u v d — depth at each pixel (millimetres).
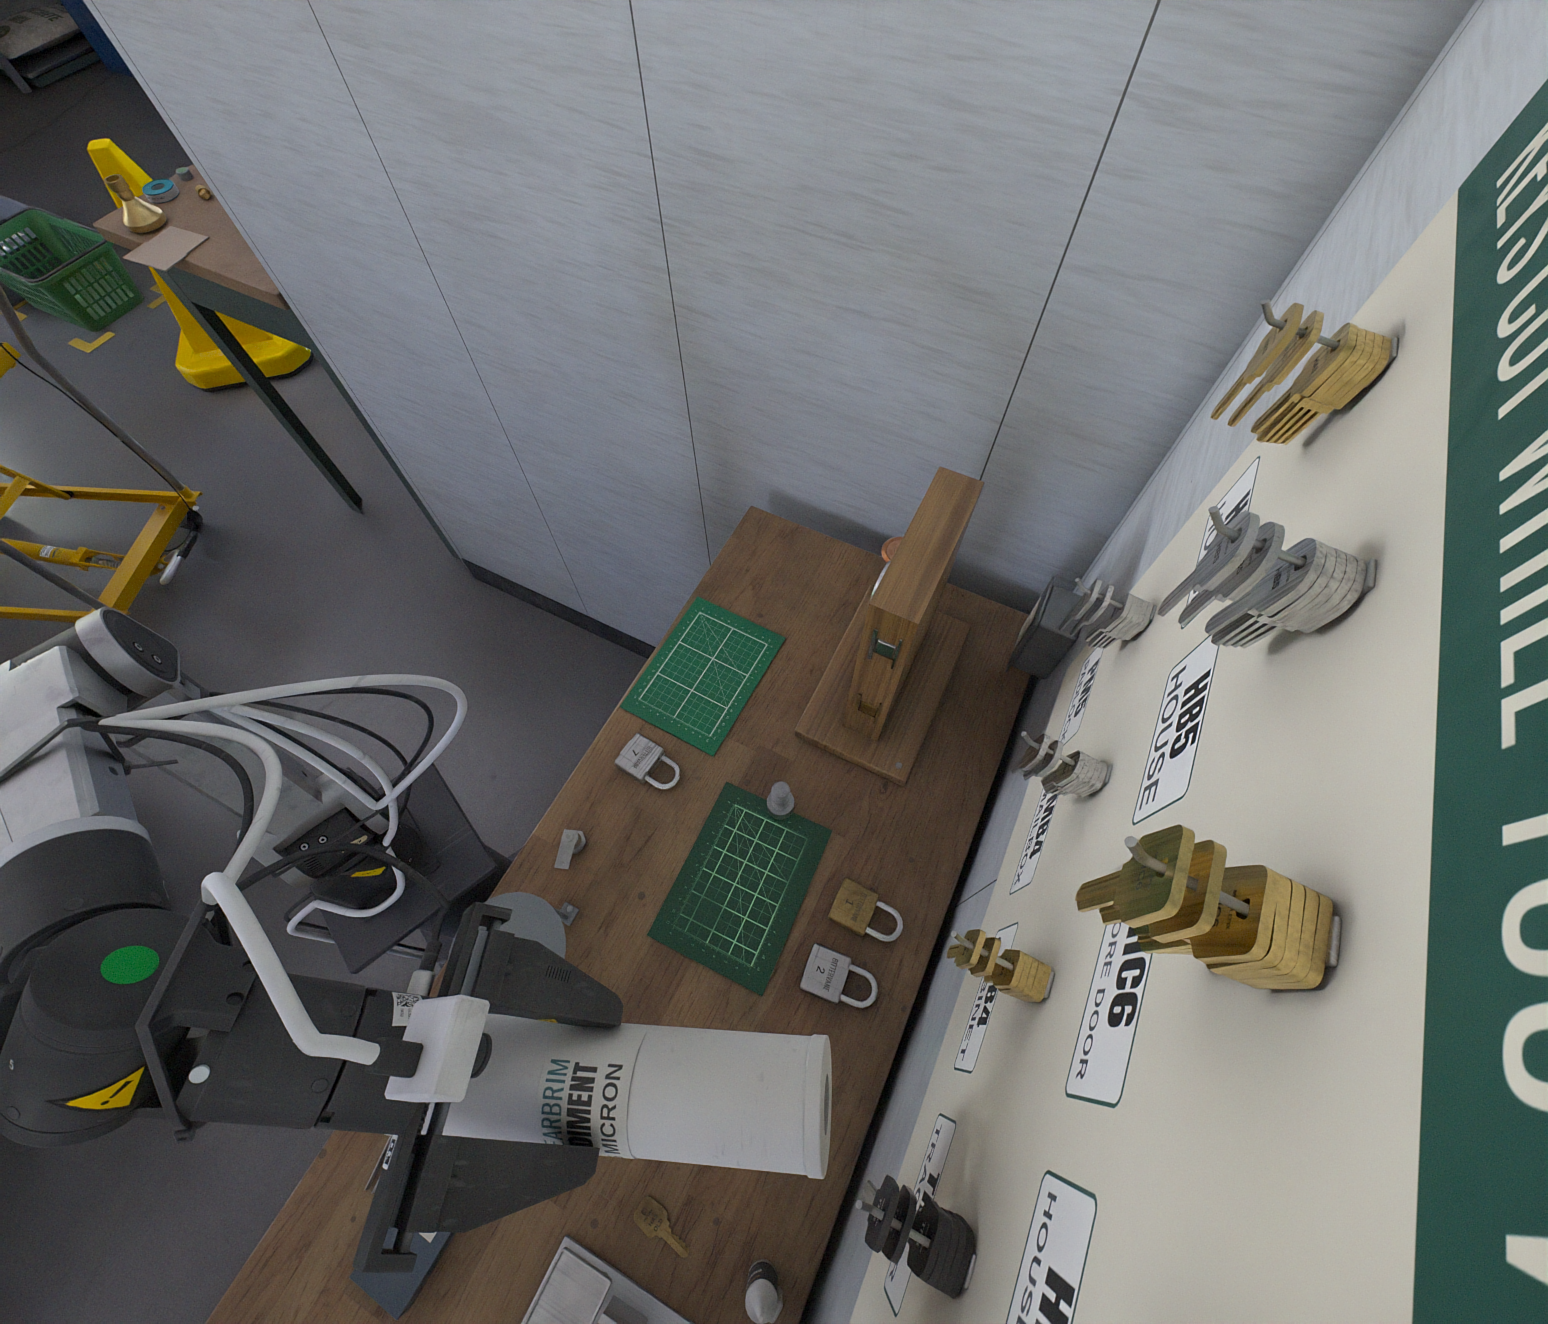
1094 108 511
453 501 1655
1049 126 532
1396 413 248
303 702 1841
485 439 1338
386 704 1838
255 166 1002
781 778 825
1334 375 277
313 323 1285
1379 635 202
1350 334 273
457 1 668
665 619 1638
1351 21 422
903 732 832
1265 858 210
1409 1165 126
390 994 346
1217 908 184
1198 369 626
